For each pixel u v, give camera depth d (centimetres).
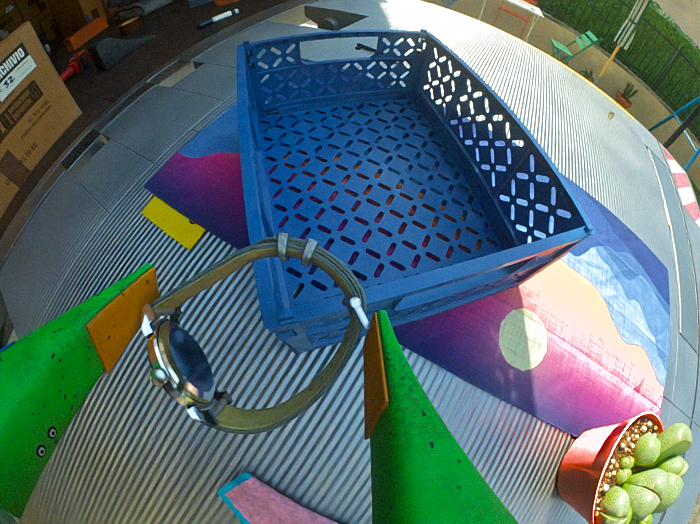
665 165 48.4
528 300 28.2
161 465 20.1
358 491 20.8
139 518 16.9
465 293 23.1
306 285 27.0
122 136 37.1
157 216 30.7
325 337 22.6
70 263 27.6
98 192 32.3
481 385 24.6
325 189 31.5
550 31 231.9
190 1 66.3
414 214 30.7
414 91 37.8
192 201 31.4
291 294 26.6
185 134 36.6
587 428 22.2
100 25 73.3
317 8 62.0
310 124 35.8
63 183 33.2
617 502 10.7
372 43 50.1
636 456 13.1
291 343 18.7
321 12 62.9
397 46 30.4
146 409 22.2
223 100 40.1
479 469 21.5
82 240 29.1
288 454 21.9
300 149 33.9
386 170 33.0
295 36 26.1
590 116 48.6
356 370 25.3
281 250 9.3
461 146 32.0
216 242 29.7
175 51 50.4
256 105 33.8
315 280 27.3
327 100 39.2
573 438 22.1
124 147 36.0
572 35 214.7
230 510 19.1
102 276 27.3
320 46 48.5
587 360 25.5
